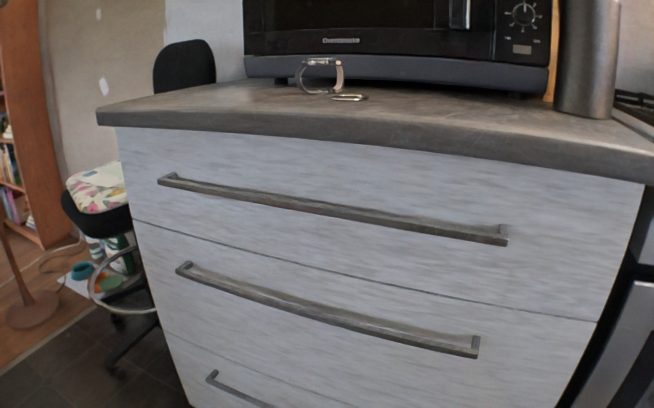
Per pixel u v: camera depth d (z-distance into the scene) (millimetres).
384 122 355
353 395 563
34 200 1682
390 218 386
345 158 419
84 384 1010
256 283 553
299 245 491
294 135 401
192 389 796
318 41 576
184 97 554
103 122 533
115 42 1302
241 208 510
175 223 584
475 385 459
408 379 502
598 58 370
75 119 1594
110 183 908
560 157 296
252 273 548
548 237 353
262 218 500
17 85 1469
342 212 404
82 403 936
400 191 406
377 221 391
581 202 327
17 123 1516
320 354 555
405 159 390
